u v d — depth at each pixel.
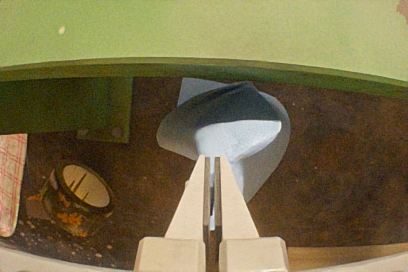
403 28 0.088
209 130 0.122
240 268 0.058
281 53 0.096
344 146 0.385
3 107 0.195
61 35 0.106
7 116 0.201
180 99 0.408
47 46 0.107
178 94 0.409
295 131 0.393
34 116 0.241
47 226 0.454
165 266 0.058
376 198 0.382
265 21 0.096
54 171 0.348
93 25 0.103
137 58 0.103
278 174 0.399
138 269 0.057
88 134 0.420
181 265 0.059
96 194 0.419
